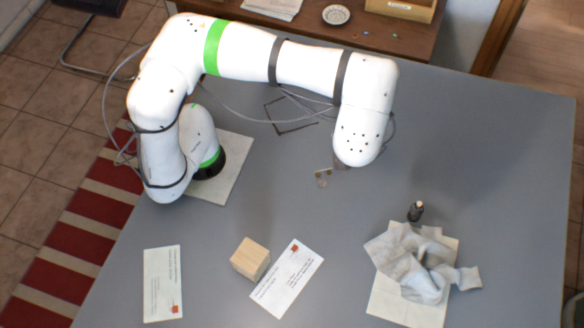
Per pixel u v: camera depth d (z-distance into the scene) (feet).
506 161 5.306
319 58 3.347
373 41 6.380
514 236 4.879
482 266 4.740
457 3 6.824
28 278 7.721
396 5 6.407
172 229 5.062
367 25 6.527
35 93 9.629
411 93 5.814
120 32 10.370
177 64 3.385
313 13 6.678
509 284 4.643
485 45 7.177
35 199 8.447
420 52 6.256
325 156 5.427
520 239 4.861
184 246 4.963
